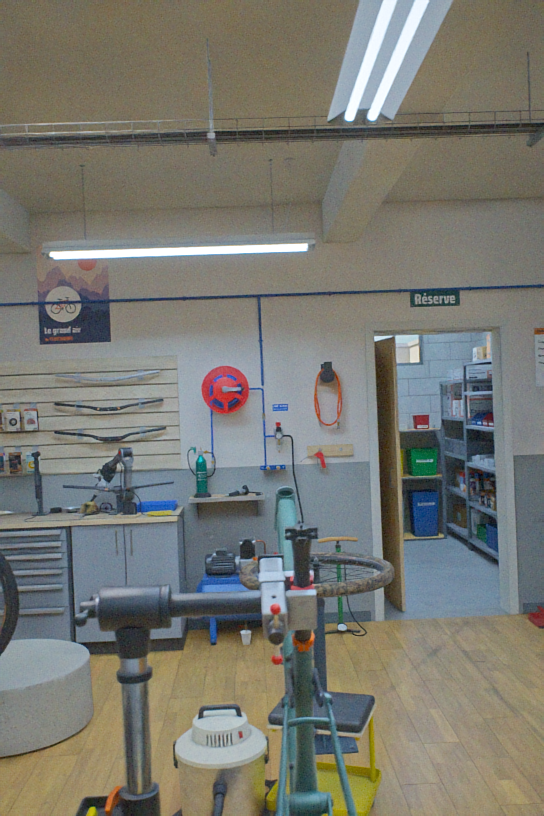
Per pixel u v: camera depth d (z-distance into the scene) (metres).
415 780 3.265
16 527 4.984
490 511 7.248
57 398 5.496
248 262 5.545
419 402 9.015
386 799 3.121
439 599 6.115
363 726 2.879
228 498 5.312
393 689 4.283
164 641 5.103
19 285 5.498
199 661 4.871
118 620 1.377
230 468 5.556
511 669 4.520
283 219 5.550
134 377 5.449
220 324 5.544
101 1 2.662
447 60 2.585
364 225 5.035
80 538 5.010
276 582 1.432
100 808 1.571
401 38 1.907
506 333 5.595
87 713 3.953
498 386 5.673
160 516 5.054
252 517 5.565
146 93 3.464
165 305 5.530
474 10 2.253
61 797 3.238
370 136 3.098
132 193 5.091
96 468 5.509
